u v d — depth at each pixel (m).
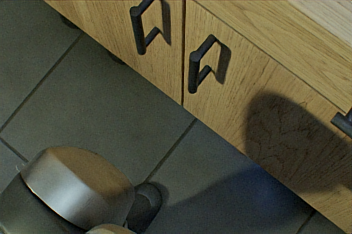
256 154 1.011
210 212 1.255
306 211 1.254
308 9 0.443
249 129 0.905
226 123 0.972
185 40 0.754
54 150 0.592
